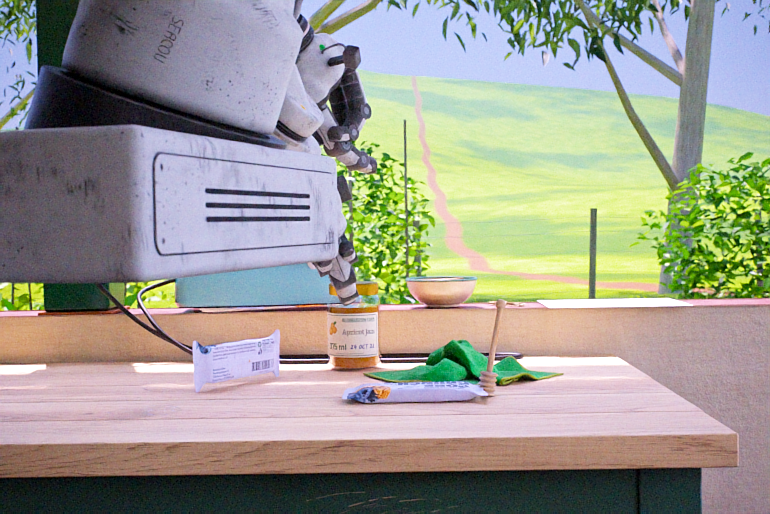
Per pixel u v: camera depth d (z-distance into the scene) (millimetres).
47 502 1065
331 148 1455
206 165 623
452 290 1651
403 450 1027
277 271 1672
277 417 1152
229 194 653
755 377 1643
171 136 587
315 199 801
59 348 1654
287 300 1666
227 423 1118
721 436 1023
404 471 1028
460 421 1107
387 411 1173
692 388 1644
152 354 1653
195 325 1651
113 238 557
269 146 730
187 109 693
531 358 1599
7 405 1256
